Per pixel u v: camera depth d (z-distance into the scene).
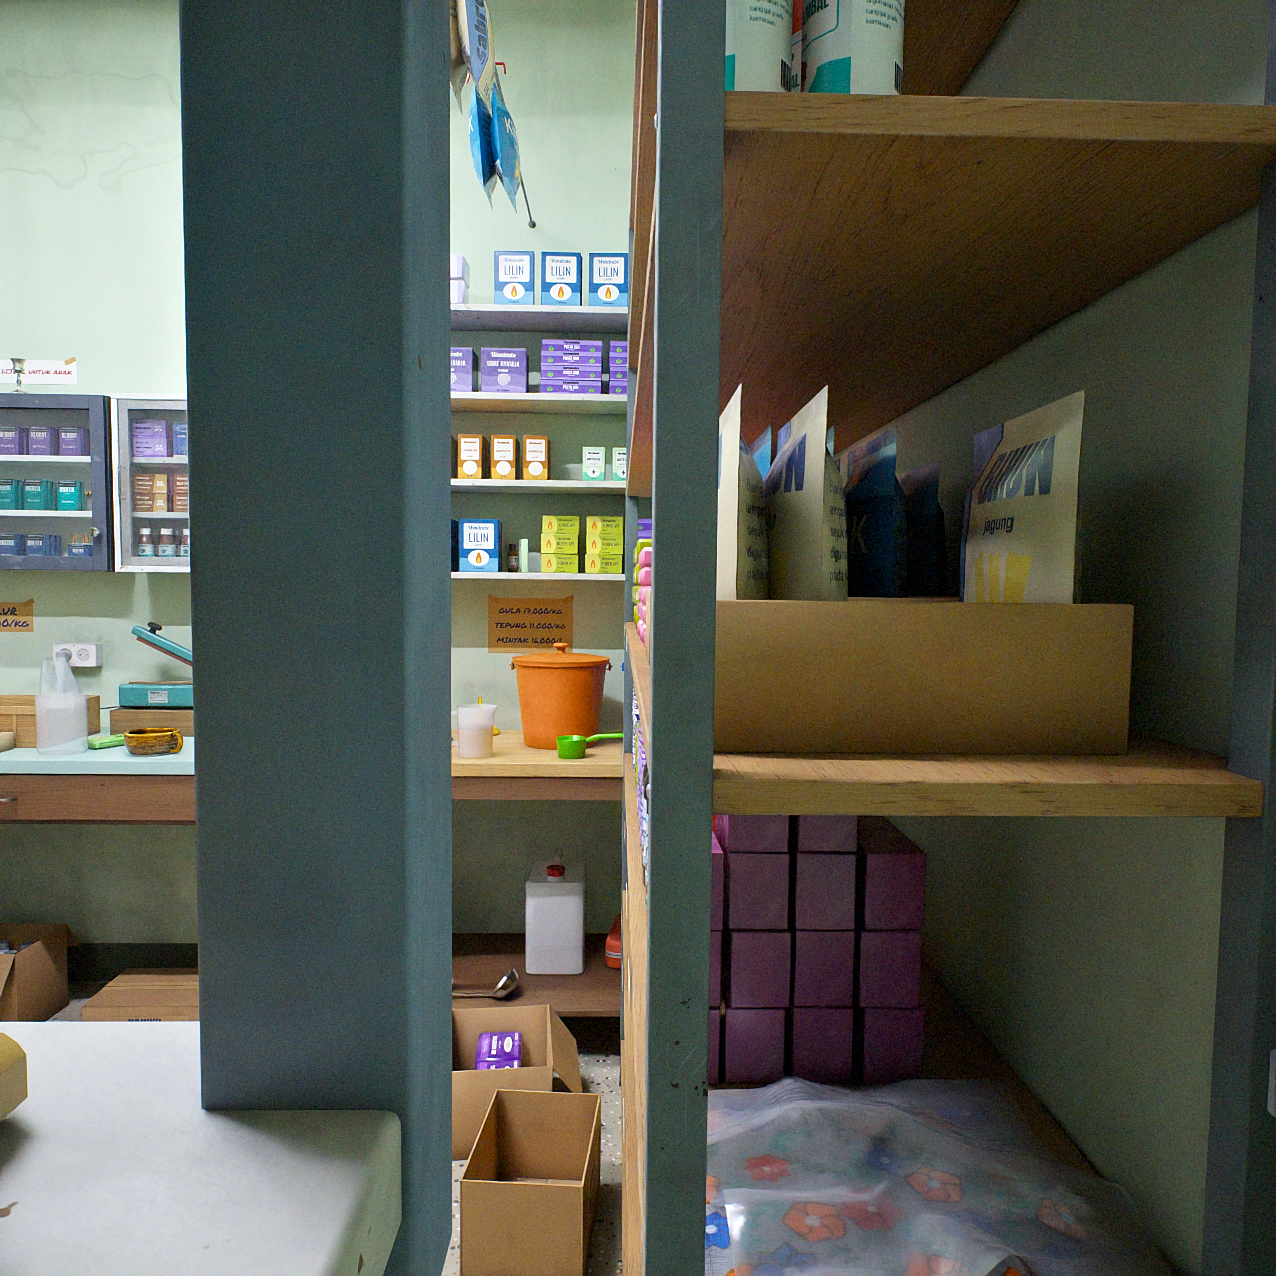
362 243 0.121
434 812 0.141
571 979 2.574
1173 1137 0.586
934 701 0.520
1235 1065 0.474
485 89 1.564
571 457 2.833
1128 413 0.646
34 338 2.766
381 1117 0.127
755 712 0.517
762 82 0.496
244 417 0.123
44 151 2.732
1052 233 0.549
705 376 0.433
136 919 2.890
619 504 2.846
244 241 0.121
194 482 0.123
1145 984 0.619
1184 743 0.579
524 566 2.658
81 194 2.743
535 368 2.812
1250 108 0.434
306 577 0.124
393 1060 0.129
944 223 0.536
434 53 0.135
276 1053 0.128
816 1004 0.772
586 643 2.872
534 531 2.845
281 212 0.121
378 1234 0.118
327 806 0.126
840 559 0.552
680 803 0.446
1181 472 0.585
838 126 0.429
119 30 2.715
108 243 2.754
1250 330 0.522
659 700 0.443
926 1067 0.803
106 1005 2.507
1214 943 0.548
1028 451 0.565
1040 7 0.789
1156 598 0.610
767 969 0.766
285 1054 0.128
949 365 0.879
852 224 0.539
